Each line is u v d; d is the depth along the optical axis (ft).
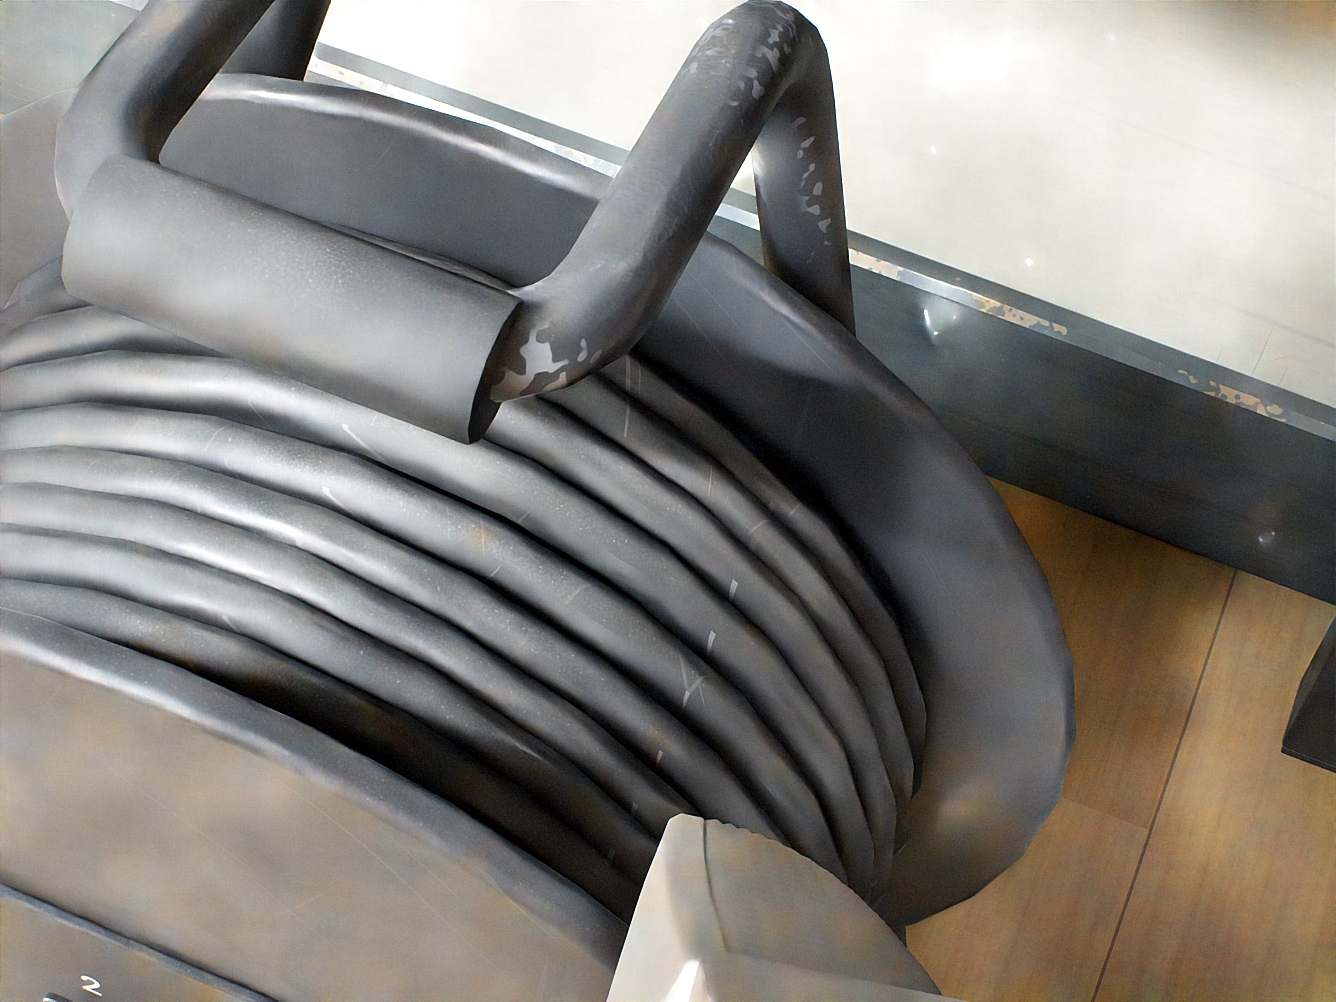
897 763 2.233
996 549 2.134
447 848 1.736
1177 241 3.046
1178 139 2.935
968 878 2.497
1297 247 2.984
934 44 2.966
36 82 3.503
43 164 2.219
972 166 3.079
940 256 3.204
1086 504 3.358
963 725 2.323
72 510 1.986
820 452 2.126
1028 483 3.369
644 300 1.724
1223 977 3.042
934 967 3.022
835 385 2.062
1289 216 2.955
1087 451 3.286
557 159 2.016
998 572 2.154
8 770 1.883
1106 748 3.198
